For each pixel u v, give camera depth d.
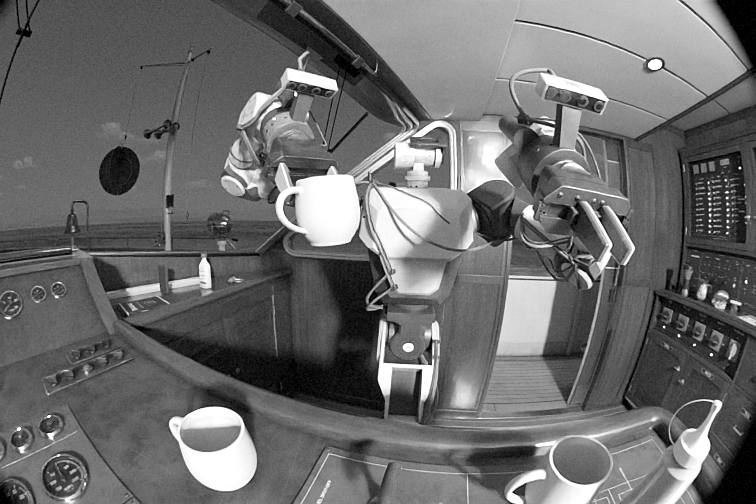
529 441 0.233
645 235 0.918
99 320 0.476
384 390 0.607
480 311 1.268
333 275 1.482
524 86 0.832
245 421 0.316
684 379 0.452
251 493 0.189
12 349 0.171
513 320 2.030
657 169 0.836
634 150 0.891
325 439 0.301
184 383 0.376
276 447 0.274
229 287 1.046
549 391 1.409
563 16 0.393
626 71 0.461
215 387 0.364
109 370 0.332
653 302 0.906
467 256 1.267
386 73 0.861
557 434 0.226
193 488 0.170
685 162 0.674
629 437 0.168
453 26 0.560
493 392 1.547
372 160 1.319
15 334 0.199
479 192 0.585
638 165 0.893
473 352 1.292
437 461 0.253
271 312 1.373
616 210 0.174
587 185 0.184
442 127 1.241
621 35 0.326
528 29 0.510
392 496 0.166
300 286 1.550
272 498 0.188
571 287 1.845
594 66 0.536
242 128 0.442
